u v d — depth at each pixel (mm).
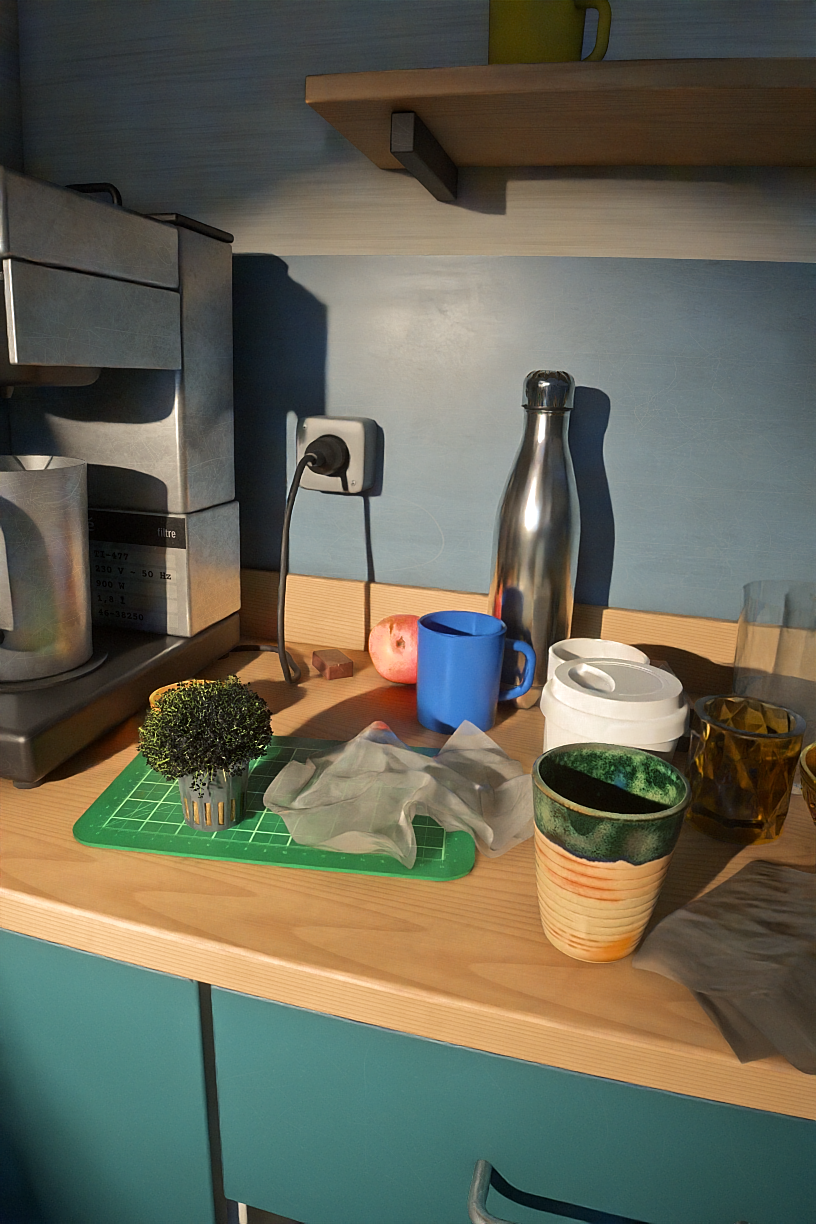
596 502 792
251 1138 468
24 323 494
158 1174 502
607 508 791
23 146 848
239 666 829
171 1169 497
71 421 729
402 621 770
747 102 525
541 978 407
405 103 569
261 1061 447
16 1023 497
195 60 776
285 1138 460
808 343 704
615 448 774
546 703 481
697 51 664
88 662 675
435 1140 429
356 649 893
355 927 440
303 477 822
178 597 746
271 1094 452
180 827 525
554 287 748
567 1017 381
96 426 723
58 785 576
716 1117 378
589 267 736
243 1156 474
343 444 806
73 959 465
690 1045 365
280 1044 439
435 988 397
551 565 700
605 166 708
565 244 735
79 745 601
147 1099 483
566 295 748
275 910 452
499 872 496
